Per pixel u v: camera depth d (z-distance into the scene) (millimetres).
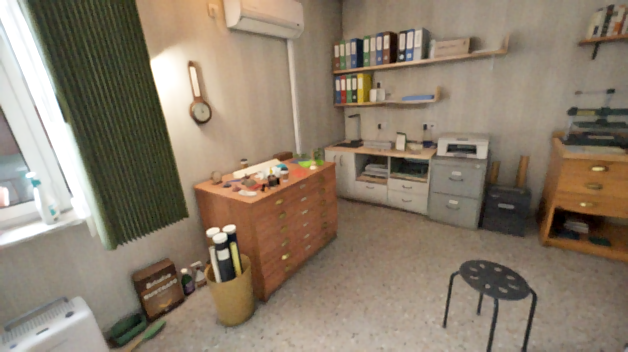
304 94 2979
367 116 3569
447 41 2561
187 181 1972
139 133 1344
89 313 1256
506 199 2411
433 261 2178
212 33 1980
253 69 2339
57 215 1332
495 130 2751
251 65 2315
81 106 1143
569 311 1641
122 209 1337
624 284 1823
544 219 2344
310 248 2229
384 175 3173
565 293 1777
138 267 1773
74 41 1117
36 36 1017
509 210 2426
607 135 2077
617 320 1565
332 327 1634
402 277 2020
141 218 1449
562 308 1665
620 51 2113
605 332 1498
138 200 1399
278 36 2498
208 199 1930
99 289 1609
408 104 3199
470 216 2567
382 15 3080
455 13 2664
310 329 1631
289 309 1793
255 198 1665
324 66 3226
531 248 2263
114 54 1228
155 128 1409
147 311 1736
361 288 1936
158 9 1666
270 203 1743
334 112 3563
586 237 2224
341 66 3282
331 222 2473
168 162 1492
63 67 1105
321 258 2318
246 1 1958
